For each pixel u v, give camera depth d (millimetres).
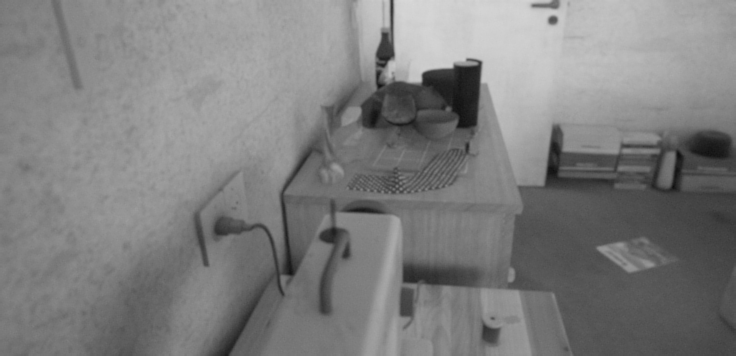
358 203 590
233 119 778
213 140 712
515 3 2579
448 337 754
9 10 373
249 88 837
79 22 431
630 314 1911
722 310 1861
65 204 435
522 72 2712
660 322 1866
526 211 2692
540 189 2940
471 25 2649
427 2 2632
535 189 2941
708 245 2347
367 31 2770
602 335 1809
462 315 800
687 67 2783
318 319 389
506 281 1005
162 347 598
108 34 484
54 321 427
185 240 643
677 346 1751
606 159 2840
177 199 620
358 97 1632
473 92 1272
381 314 404
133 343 540
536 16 2590
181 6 614
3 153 372
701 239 2397
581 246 2361
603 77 2862
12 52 377
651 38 2748
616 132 2819
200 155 676
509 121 2829
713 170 2787
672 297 2000
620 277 2130
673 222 2553
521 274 2163
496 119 1388
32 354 405
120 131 506
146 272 560
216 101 718
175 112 609
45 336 418
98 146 475
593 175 2883
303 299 413
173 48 600
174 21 600
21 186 389
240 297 829
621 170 2889
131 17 518
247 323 792
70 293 445
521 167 2929
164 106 585
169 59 592
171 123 601
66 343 442
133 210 532
